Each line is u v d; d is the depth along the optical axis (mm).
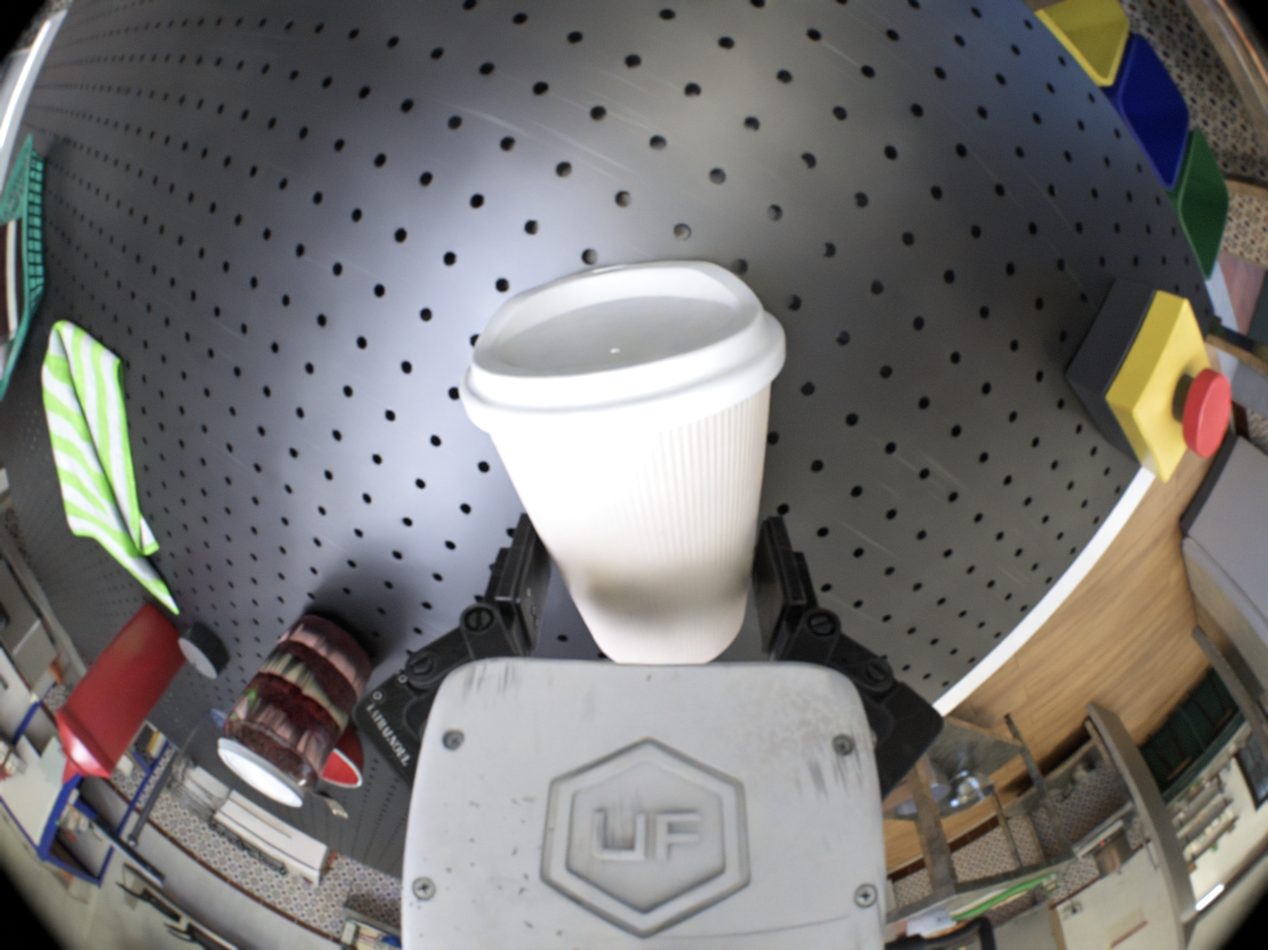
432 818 73
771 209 170
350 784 301
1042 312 166
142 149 127
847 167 150
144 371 192
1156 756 2069
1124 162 121
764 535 160
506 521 223
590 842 71
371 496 221
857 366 185
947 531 218
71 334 166
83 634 403
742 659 259
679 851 70
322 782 407
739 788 80
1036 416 188
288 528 234
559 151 153
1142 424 130
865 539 221
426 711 119
